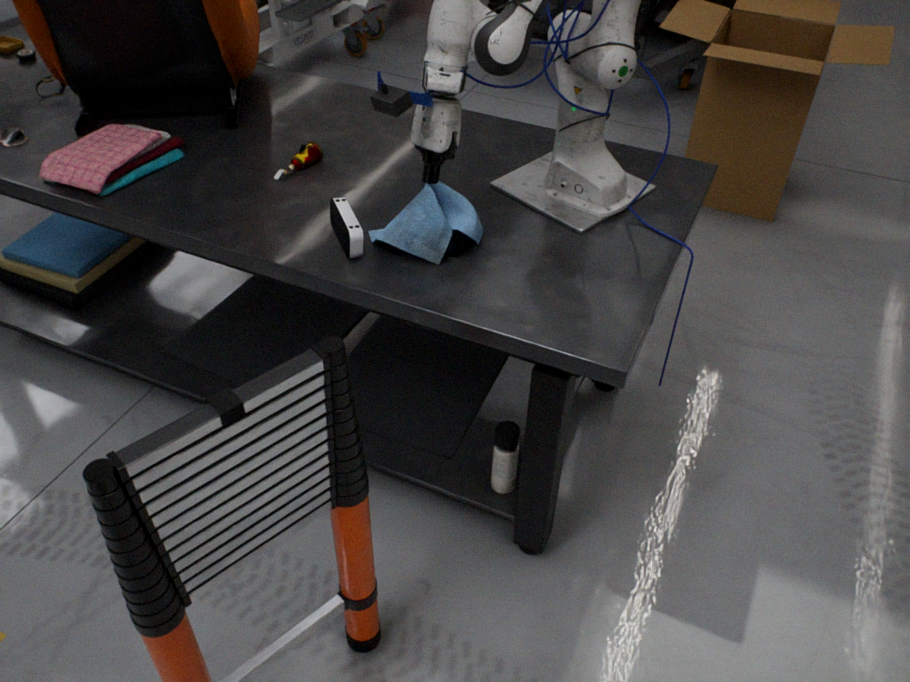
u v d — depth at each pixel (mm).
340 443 1400
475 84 4244
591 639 1902
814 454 2347
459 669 1842
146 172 1970
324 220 1842
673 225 1848
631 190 1925
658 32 4838
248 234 1794
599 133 1828
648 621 1940
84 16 1905
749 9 3230
